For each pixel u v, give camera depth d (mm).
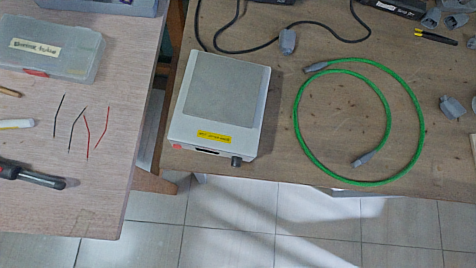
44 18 424
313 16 489
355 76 462
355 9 506
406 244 1150
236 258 1053
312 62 462
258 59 451
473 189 434
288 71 452
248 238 1079
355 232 1138
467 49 513
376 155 429
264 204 1124
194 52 384
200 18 459
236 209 1104
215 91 353
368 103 454
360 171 419
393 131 445
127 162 380
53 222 348
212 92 352
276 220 1113
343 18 497
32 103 386
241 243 1071
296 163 409
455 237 1185
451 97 456
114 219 358
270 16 478
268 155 408
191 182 1111
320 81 454
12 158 363
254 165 401
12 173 341
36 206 350
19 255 968
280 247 1085
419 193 421
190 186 1107
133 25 440
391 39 497
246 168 398
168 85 789
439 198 422
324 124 433
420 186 424
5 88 380
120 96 405
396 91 467
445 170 437
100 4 414
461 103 477
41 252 979
